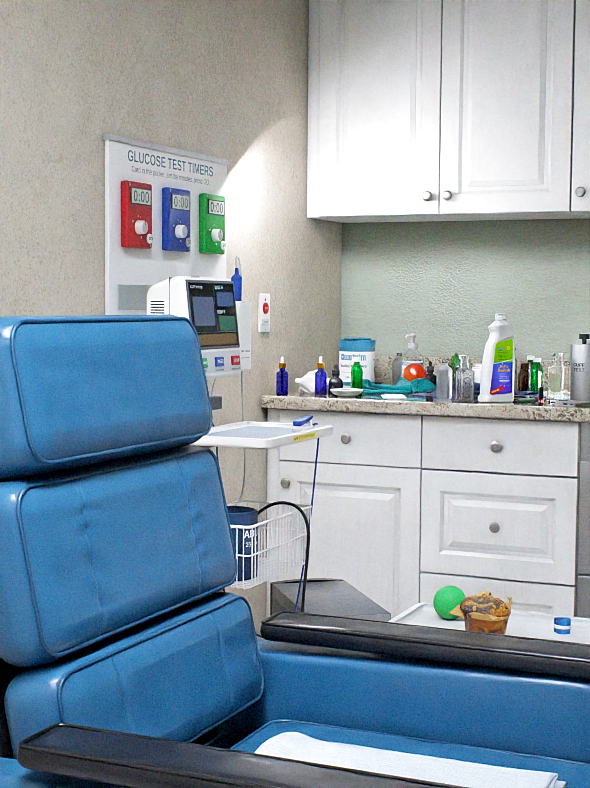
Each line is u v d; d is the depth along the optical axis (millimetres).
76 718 1748
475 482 3783
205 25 3615
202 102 3615
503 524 3758
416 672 2154
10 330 1770
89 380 1891
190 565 2092
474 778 1886
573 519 3675
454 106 4033
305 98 4240
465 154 4037
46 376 1800
